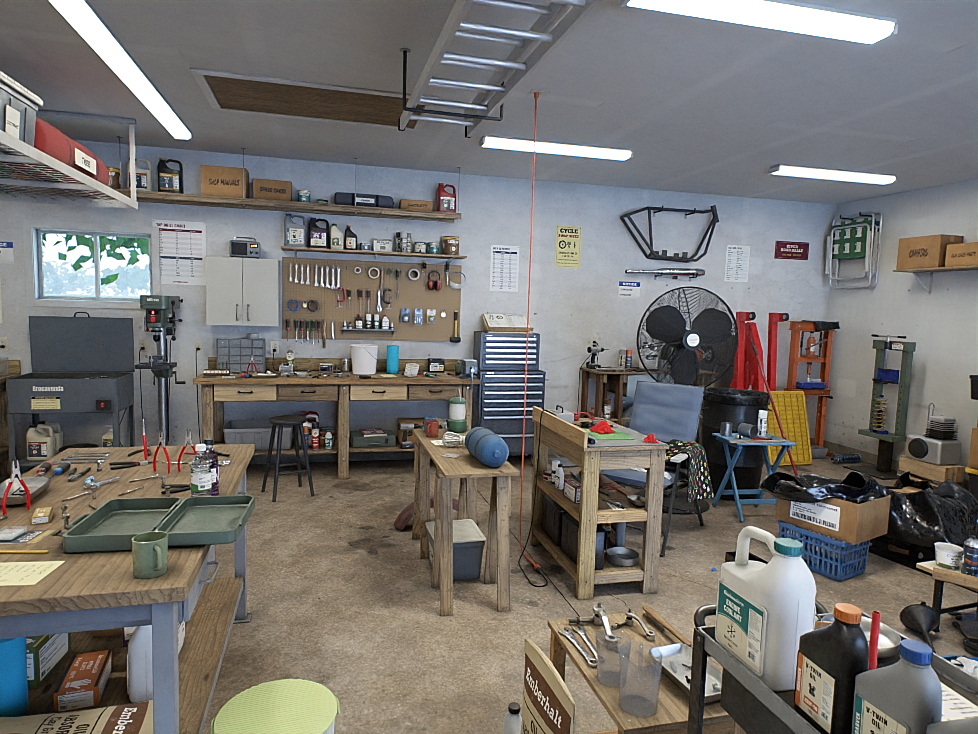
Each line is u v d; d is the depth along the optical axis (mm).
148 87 3782
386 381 5504
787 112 4030
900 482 4216
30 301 5386
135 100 4210
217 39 3168
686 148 4980
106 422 5638
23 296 5380
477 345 6189
